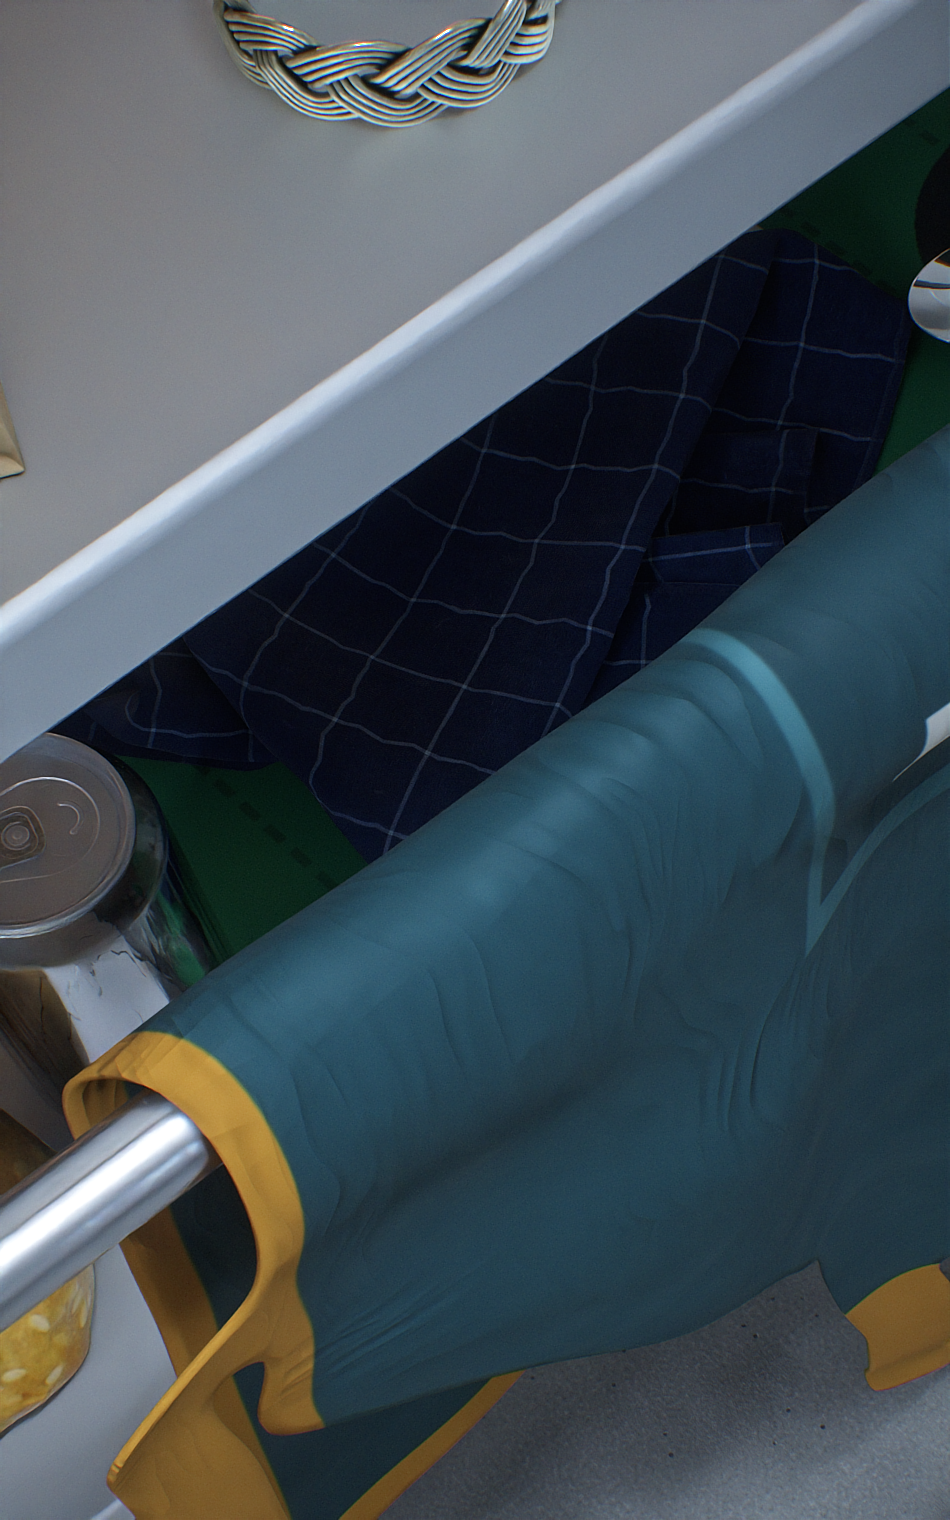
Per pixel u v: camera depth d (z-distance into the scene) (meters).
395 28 0.506
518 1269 0.606
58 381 0.482
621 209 0.493
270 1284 0.512
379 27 0.506
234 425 0.477
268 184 0.495
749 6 0.503
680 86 0.498
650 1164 0.597
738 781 0.507
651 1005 0.539
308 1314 0.554
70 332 0.486
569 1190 0.594
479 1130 0.528
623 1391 1.226
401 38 0.505
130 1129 0.486
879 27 0.504
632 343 1.036
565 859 0.495
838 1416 1.217
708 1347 1.231
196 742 0.997
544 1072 0.524
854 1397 1.220
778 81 0.498
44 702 0.486
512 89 0.499
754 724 0.503
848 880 0.585
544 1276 0.613
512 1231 0.595
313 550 1.013
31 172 0.498
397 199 0.492
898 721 0.520
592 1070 0.545
